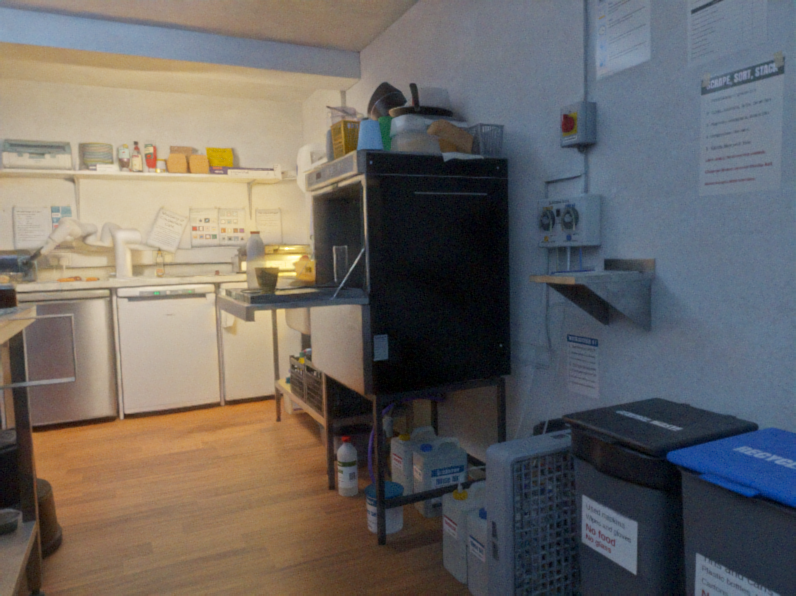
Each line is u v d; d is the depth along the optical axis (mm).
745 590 1062
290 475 2725
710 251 1514
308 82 3601
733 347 1471
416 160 2014
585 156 1885
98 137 4104
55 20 2878
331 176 2153
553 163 2038
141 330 3729
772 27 1341
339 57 3505
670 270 1628
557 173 2023
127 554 2040
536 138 2113
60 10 2836
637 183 1714
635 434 1297
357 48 3484
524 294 2228
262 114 4578
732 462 1116
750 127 1399
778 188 1348
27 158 3707
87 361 3604
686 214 1572
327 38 3308
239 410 3900
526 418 2260
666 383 1661
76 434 3467
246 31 3170
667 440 1251
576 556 1617
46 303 3490
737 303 1455
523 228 2210
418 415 3109
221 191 4477
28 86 3913
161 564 1966
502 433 2247
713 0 1467
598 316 1823
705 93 1501
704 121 1507
